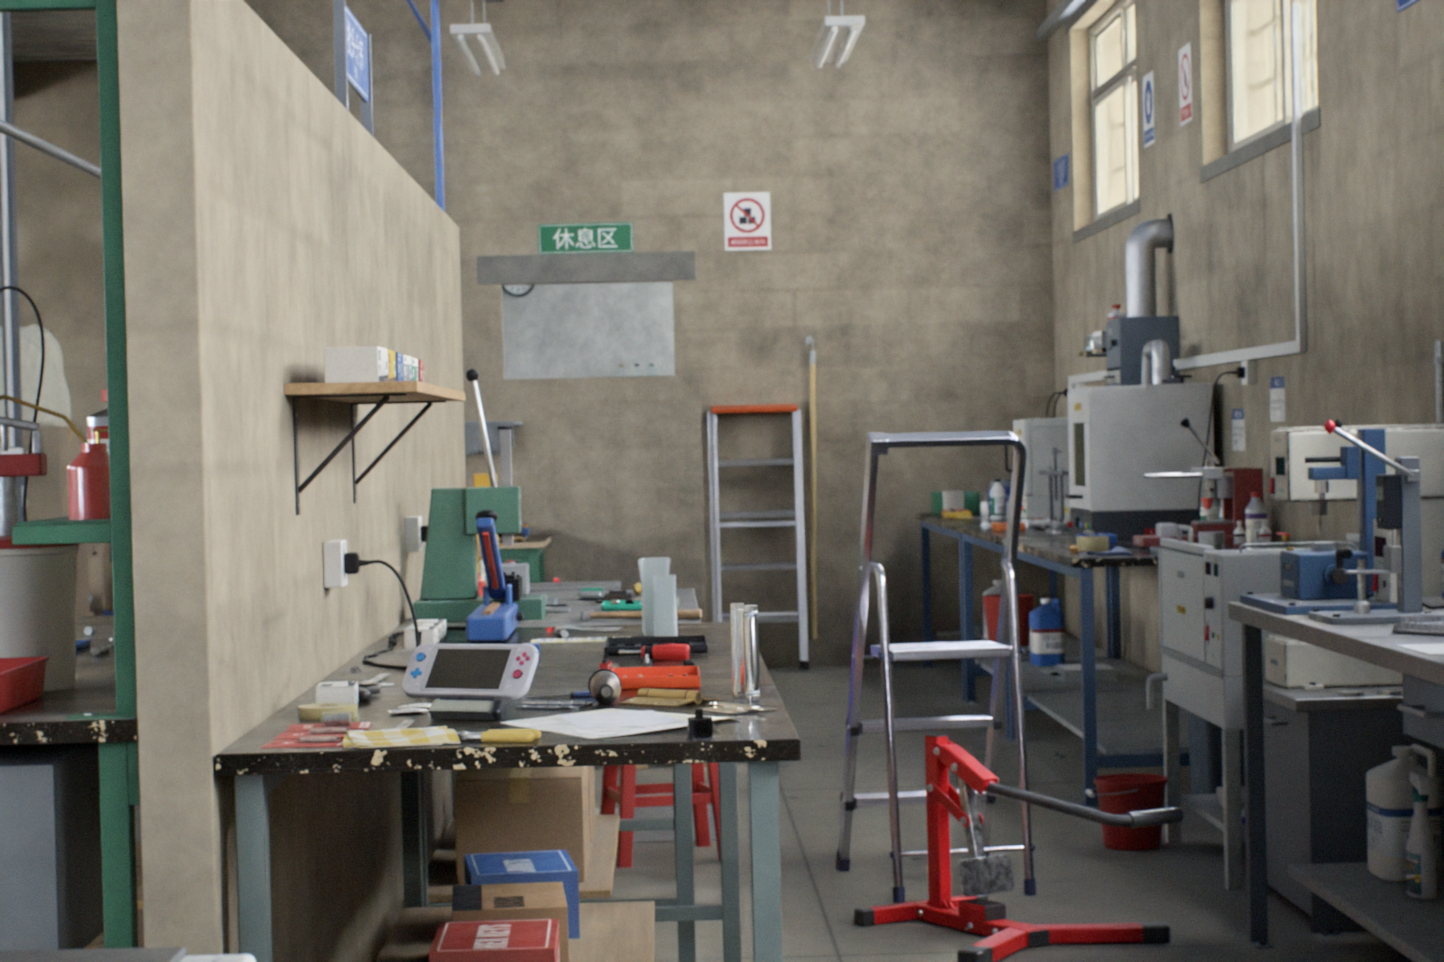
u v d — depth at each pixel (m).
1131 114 12.602
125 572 3.714
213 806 3.695
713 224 14.253
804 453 14.287
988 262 14.286
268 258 4.344
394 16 14.198
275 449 4.370
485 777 6.322
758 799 3.738
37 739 3.686
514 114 14.221
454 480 8.117
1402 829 6.060
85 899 3.985
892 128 14.262
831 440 14.289
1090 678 8.756
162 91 3.672
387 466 6.146
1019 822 8.425
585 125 14.229
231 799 3.846
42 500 12.027
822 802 8.995
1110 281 12.484
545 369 17.960
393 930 5.748
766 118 14.248
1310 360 8.686
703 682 4.601
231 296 3.958
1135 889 7.148
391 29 14.199
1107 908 6.875
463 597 6.363
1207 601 7.187
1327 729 6.459
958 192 14.276
